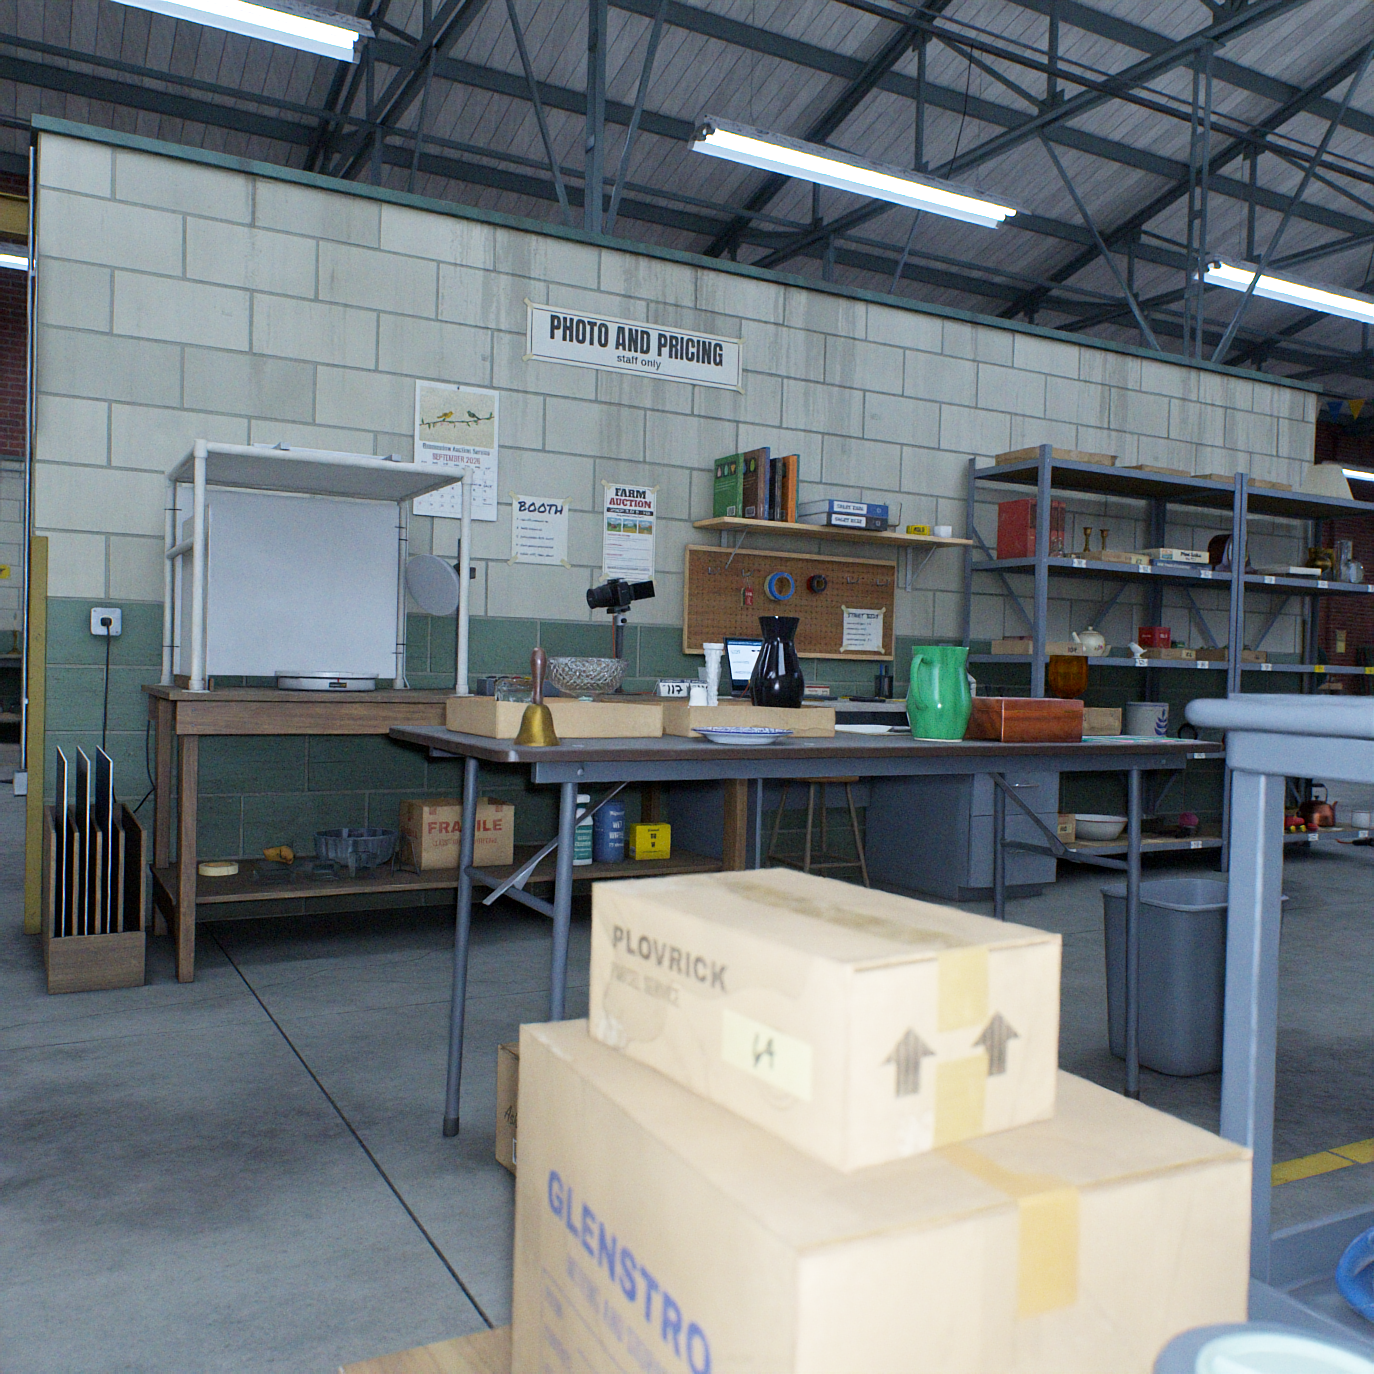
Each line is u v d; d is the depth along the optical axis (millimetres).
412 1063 2649
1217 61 11869
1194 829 5650
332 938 3802
